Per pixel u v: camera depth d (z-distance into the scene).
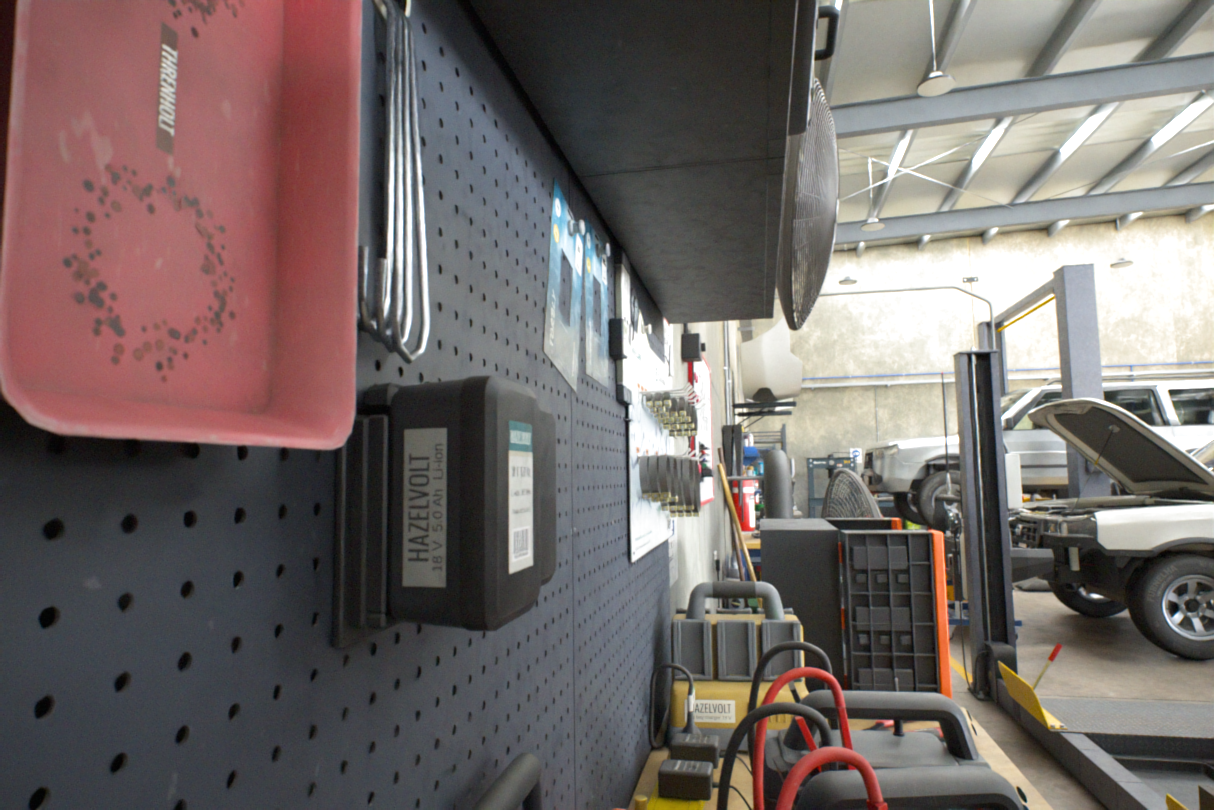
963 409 4.516
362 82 0.378
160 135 0.234
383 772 0.376
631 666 1.069
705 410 2.922
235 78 0.270
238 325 0.267
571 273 0.795
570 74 0.595
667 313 1.474
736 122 0.680
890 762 0.785
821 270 2.193
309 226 0.292
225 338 0.260
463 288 0.499
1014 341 14.224
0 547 0.191
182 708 0.248
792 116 1.355
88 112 0.209
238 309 0.267
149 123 0.230
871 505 2.631
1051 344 14.091
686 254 1.083
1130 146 10.715
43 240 0.195
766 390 5.434
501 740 0.542
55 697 0.204
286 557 0.305
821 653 0.900
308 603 0.319
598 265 0.929
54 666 0.204
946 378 14.407
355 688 0.353
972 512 4.454
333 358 0.289
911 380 14.359
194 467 0.257
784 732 0.881
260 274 0.280
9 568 0.193
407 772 0.400
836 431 14.724
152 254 0.230
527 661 0.607
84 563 0.214
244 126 0.273
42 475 0.203
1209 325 13.596
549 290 0.704
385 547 0.341
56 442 0.238
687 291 1.301
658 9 0.514
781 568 1.563
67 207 0.202
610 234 1.019
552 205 0.726
